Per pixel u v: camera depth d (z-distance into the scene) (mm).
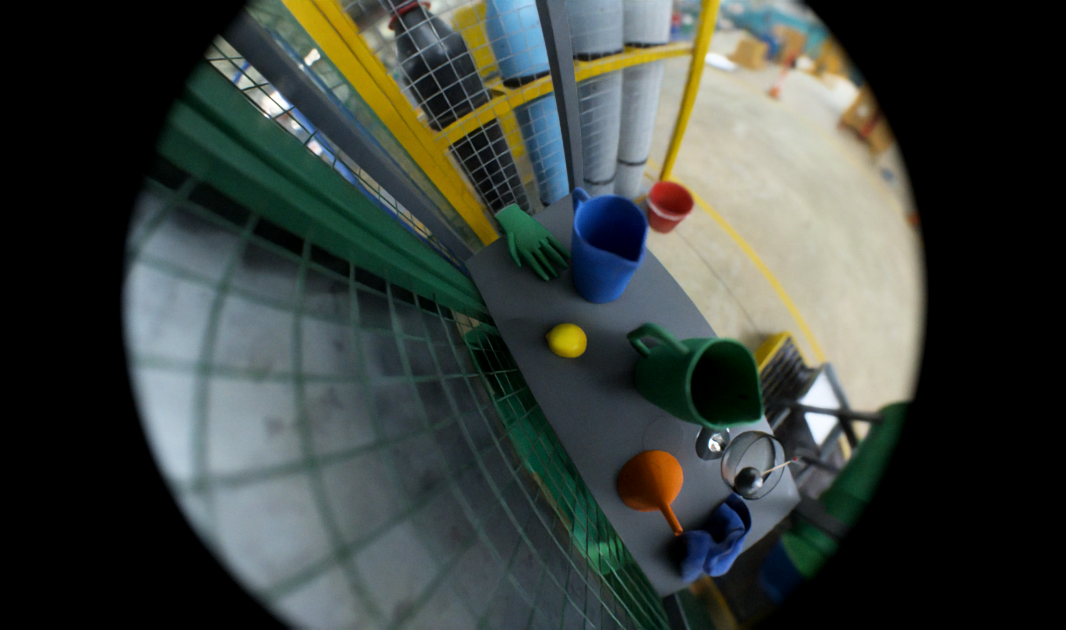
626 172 1115
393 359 216
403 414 180
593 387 335
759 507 153
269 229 117
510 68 437
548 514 260
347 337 169
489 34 348
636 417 298
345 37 145
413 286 266
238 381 58
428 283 292
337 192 158
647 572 176
